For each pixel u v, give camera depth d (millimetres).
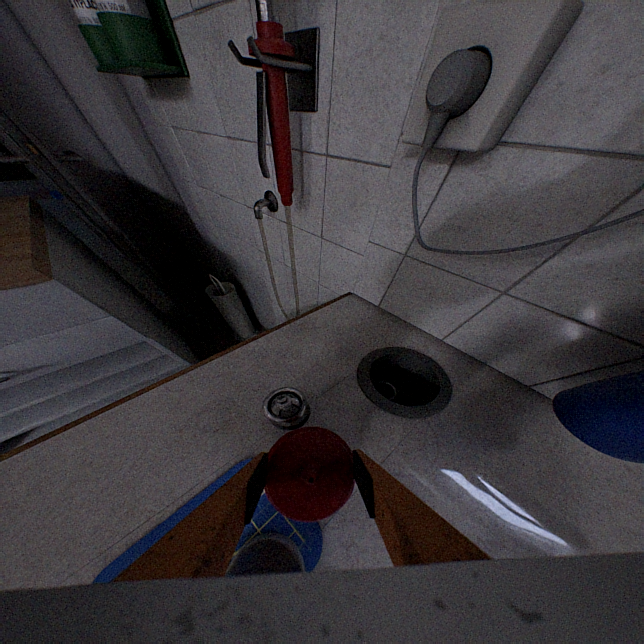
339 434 267
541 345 274
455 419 287
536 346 279
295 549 184
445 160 220
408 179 255
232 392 300
